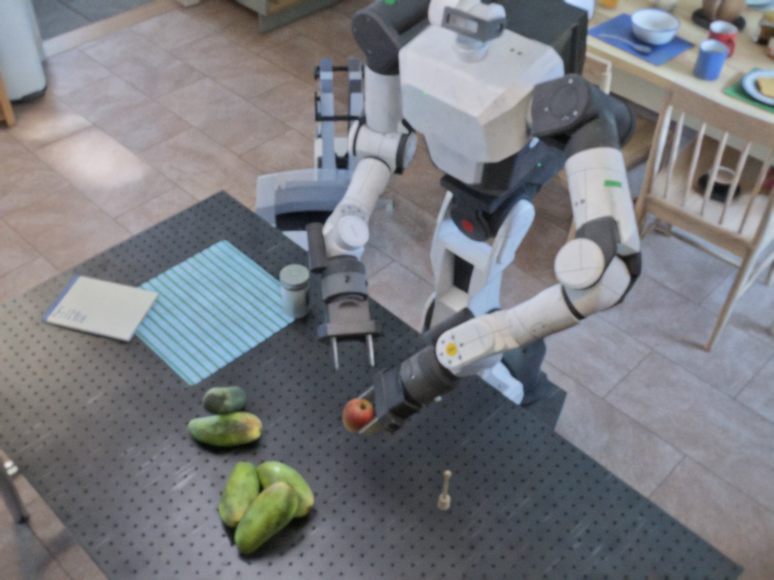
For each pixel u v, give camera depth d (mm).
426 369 1491
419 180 3533
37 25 4379
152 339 1921
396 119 1788
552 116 1424
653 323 2984
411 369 1510
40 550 2314
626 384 2784
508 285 3100
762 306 3058
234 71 4107
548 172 1857
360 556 1559
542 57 1491
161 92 3957
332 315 1653
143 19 4451
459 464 1707
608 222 1326
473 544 1583
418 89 1547
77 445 1715
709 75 2674
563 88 1419
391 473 1688
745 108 2583
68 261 3129
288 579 1524
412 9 1643
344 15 4542
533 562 1560
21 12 3655
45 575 2263
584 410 2703
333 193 2970
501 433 1764
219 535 1582
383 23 1597
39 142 3652
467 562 1557
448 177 1786
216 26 4420
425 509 1632
